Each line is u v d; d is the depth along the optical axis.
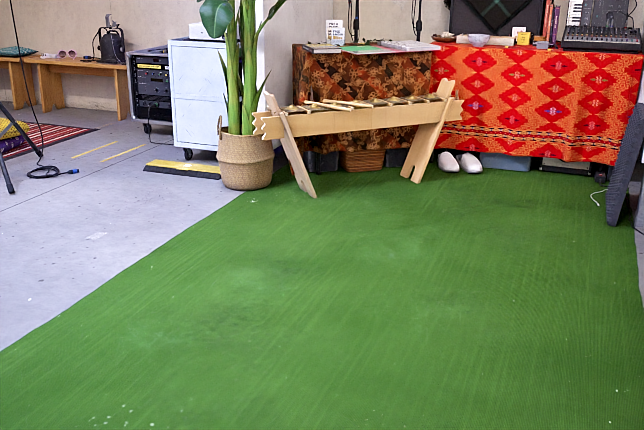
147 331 2.395
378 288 2.724
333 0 4.908
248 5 3.587
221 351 2.277
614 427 1.920
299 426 1.913
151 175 4.137
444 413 1.974
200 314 2.513
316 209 3.583
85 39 5.749
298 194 3.811
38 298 2.630
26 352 2.262
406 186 3.961
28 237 3.204
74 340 2.335
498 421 1.941
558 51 3.914
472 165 4.192
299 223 3.391
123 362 2.210
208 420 1.935
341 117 3.689
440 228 3.342
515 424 1.929
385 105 3.935
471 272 2.871
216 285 2.738
